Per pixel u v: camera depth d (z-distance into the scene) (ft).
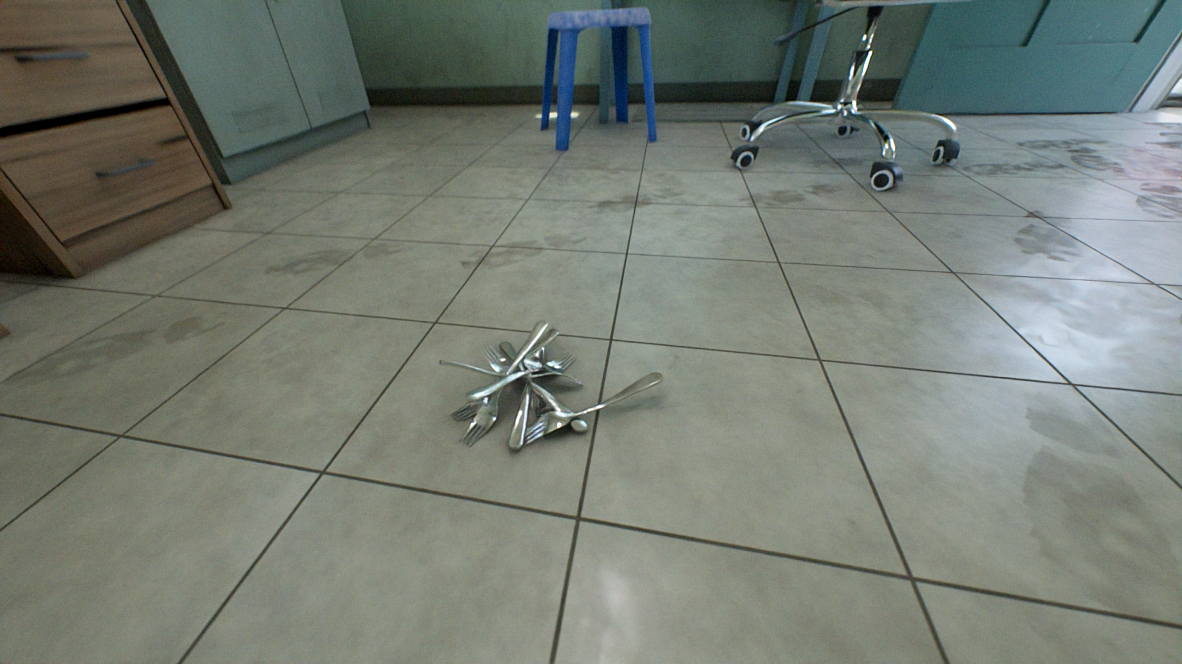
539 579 1.273
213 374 2.096
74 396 2.009
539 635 1.158
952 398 1.775
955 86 5.673
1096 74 5.361
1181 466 1.483
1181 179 3.629
